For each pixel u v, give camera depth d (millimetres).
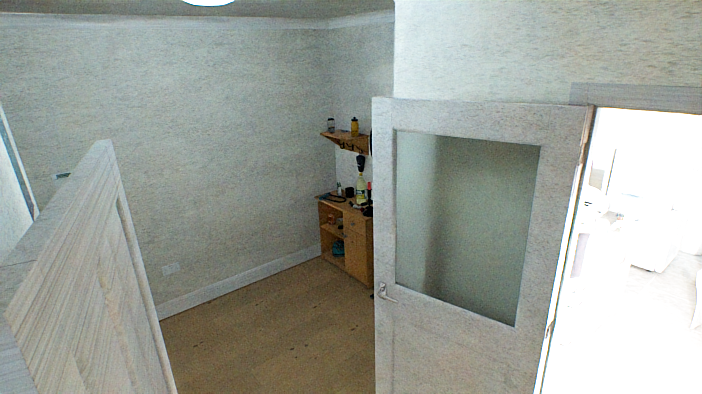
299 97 3757
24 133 2542
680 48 1061
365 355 2958
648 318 3227
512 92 1466
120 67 2780
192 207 3379
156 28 2853
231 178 3536
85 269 585
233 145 3466
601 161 3862
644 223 2857
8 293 359
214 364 2927
